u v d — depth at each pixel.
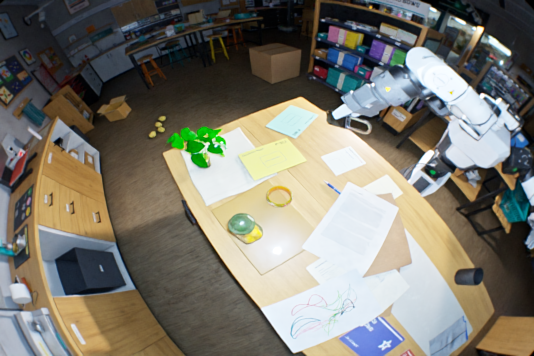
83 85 2.274
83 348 0.281
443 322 0.304
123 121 2.234
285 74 2.346
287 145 0.695
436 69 0.185
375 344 0.321
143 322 0.830
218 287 1.197
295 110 0.797
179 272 1.256
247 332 1.000
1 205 0.547
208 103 2.232
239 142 0.717
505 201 0.808
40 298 0.345
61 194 0.919
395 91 0.277
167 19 2.891
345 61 1.690
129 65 3.194
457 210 1.341
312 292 0.444
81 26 1.684
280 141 0.706
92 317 0.518
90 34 2.055
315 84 2.366
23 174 0.713
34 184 0.699
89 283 0.756
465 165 0.507
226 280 1.225
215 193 0.614
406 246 0.476
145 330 0.772
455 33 2.261
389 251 0.474
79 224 0.969
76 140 1.495
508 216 0.775
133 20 2.296
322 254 0.499
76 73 1.986
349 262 0.473
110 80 3.254
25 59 0.764
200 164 0.530
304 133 0.728
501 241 1.042
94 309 0.581
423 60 0.206
